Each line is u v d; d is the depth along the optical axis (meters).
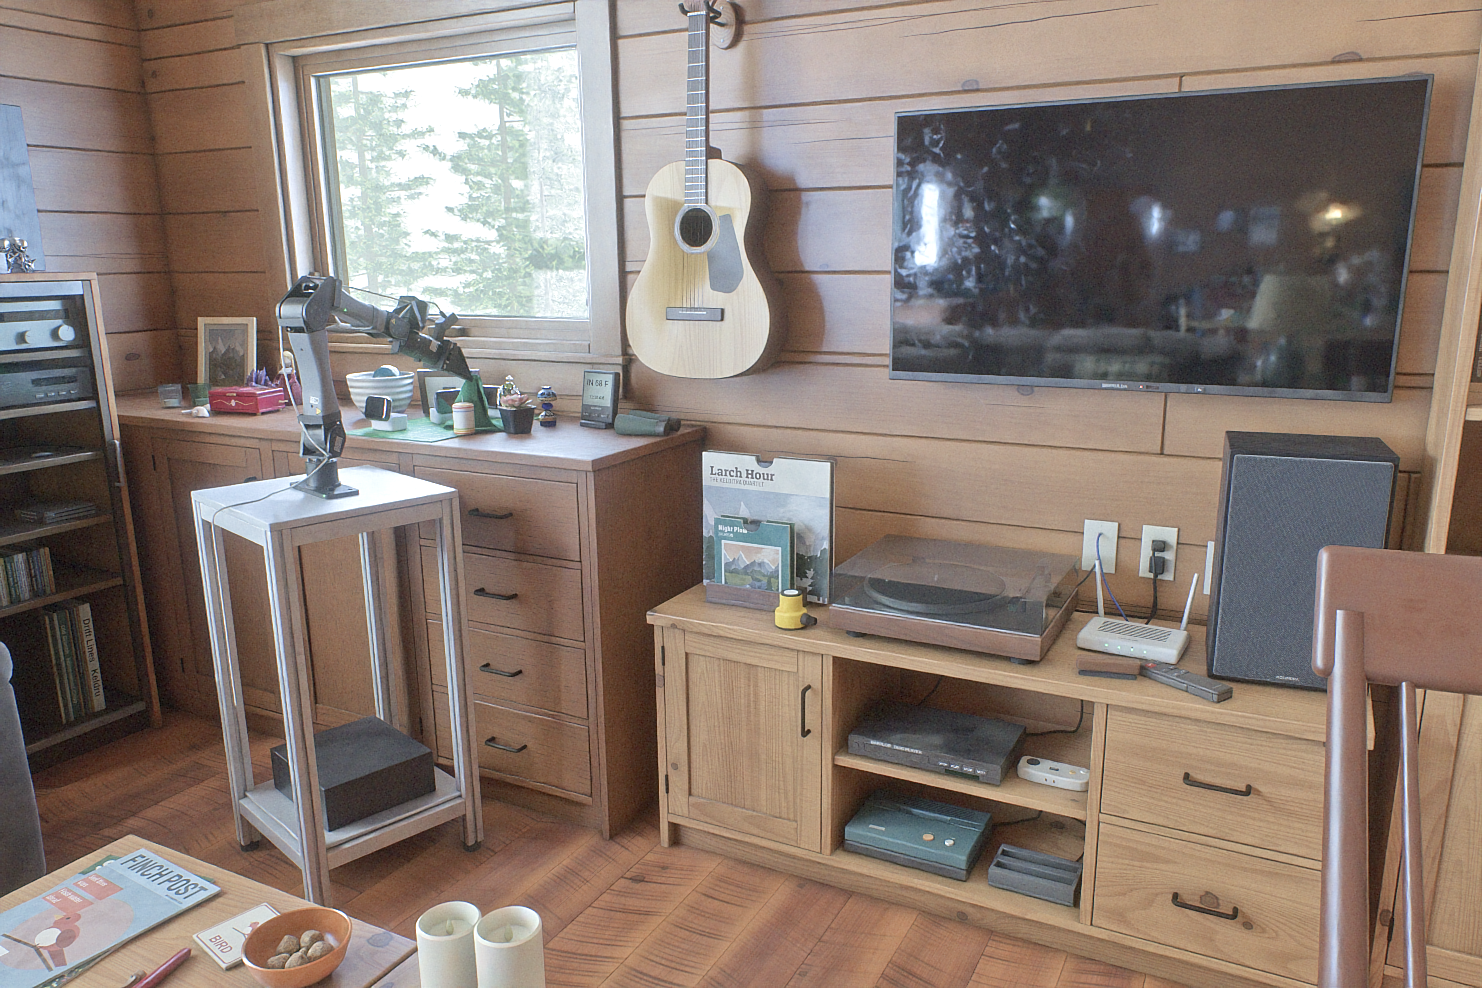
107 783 2.840
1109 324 2.152
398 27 2.926
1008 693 2.510
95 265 3.358
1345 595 0.915
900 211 2.301
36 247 2.914
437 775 2.549
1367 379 1.965
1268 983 1.949
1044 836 2.369
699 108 2.403
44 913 1.485
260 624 2.990
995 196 2.203
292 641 2.115
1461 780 1.822
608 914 2.256
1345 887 0.864
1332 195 1.930
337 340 3.283
